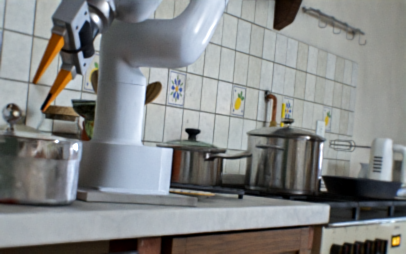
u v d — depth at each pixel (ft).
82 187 5.136
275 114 10.628
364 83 13.804
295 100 11.461
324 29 12.250
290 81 11.290
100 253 4.892
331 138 12.647
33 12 6.962
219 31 9.582
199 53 5.169
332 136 12.676
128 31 5.157
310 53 11.785
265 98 10.640
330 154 12.654
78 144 4.409
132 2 4.866
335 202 7.362
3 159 4.147
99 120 5.198
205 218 5.171
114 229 4.376
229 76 9.850
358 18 13.384
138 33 5.132
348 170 13.336
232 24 9.837
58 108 6.643
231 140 9.992
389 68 14.822
